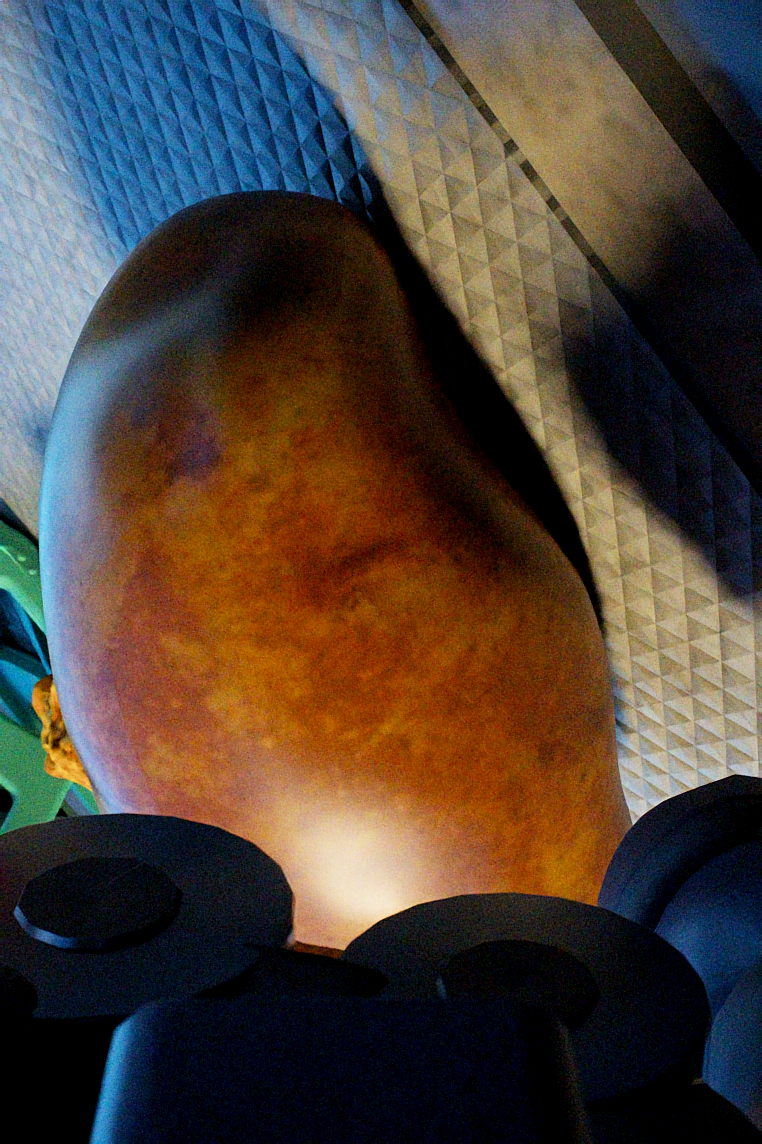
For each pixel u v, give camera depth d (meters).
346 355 0.163
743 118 0.136
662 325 0.158
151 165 0.211
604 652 0.191
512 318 0.173
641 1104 0.087
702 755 0.199
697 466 0.165
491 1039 0.051
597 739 0.184
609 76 0.143
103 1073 0.091
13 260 0.265
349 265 0.166
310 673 0.166
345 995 0.094
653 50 0.143
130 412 0.164
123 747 0.173
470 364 0.184
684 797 0.150
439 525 0.169
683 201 0.146
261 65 0.179
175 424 0.161
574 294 0.163
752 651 0.178
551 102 0.150
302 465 0.160
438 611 0.168
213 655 0.165
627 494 0.177
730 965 0.133
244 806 0.171
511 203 0.162
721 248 0.146
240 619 0.163
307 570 0.163
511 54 0.150
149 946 0.097
